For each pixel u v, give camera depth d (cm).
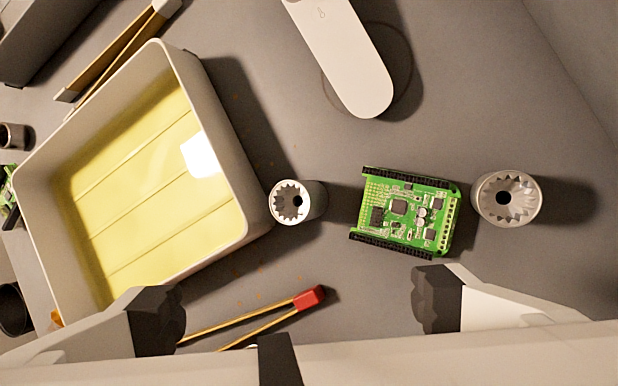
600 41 15.8
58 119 37.4
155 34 31.7
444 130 22.8
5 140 39.5
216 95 28.7
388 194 23.4
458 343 5.3
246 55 28.2
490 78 21.7
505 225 18.2
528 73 20.9
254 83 28.1
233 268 29.8
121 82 28.4
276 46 27.2
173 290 9.8
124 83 28.7
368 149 24.8
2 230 42.5
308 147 26.6
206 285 31.0
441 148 23.0
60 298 32.1
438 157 23.1
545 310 7.3
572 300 20.6
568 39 18.1
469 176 22.4
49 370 5.3
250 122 28.4
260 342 5.5
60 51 36.7
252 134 28.4
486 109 21.8
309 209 22.4
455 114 22.5
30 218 33.2
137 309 8.7
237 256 29.6
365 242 23.3
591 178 20.0
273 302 28.5
